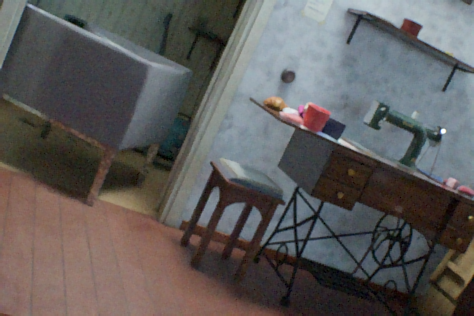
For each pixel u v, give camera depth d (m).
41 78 2.906
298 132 3.000
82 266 2.290
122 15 4.474
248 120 3.111
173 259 2.745
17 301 1.876
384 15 3.151
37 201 2.695
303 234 3.388
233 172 2.739
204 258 2.927
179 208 3.132
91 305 2.048
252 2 3.009
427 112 3.383
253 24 2.967
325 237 3.208
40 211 2.605
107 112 2.851
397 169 2.754
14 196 2.636
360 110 3.267
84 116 2.877
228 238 3.251
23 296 1.918
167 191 3.178
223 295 2.608
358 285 3.130
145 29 4.546
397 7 3.158
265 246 3.151
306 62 3.107
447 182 3.066
